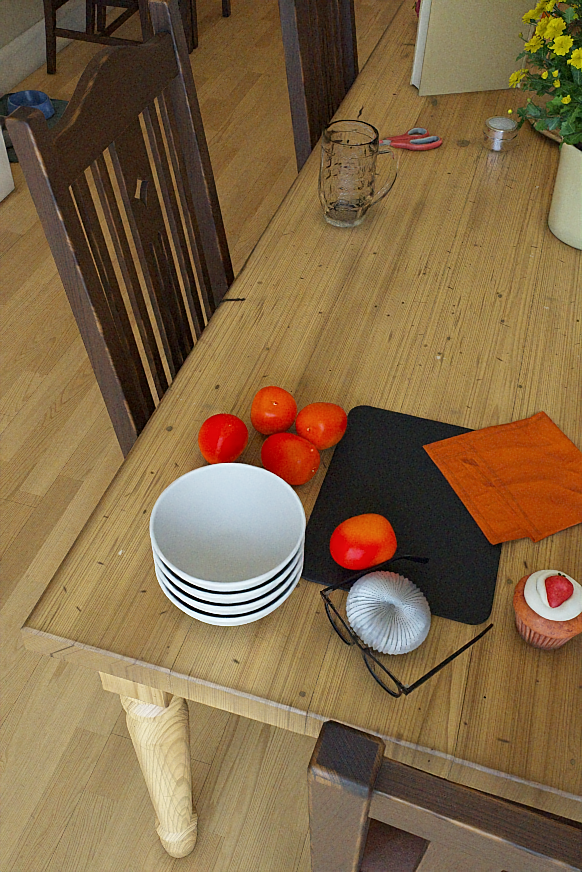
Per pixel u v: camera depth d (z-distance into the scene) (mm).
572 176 1306
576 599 820
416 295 1275
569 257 1355
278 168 3075
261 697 812
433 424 1075
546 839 515
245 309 1240
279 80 3601
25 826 1454
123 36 3883
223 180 3005
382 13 4166
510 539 945
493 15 1678
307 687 821
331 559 923
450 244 1374
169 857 1424
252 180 3010
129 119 1106
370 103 1732
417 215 1434
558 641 833
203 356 1163
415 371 1152
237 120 3333
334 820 594
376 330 1213
